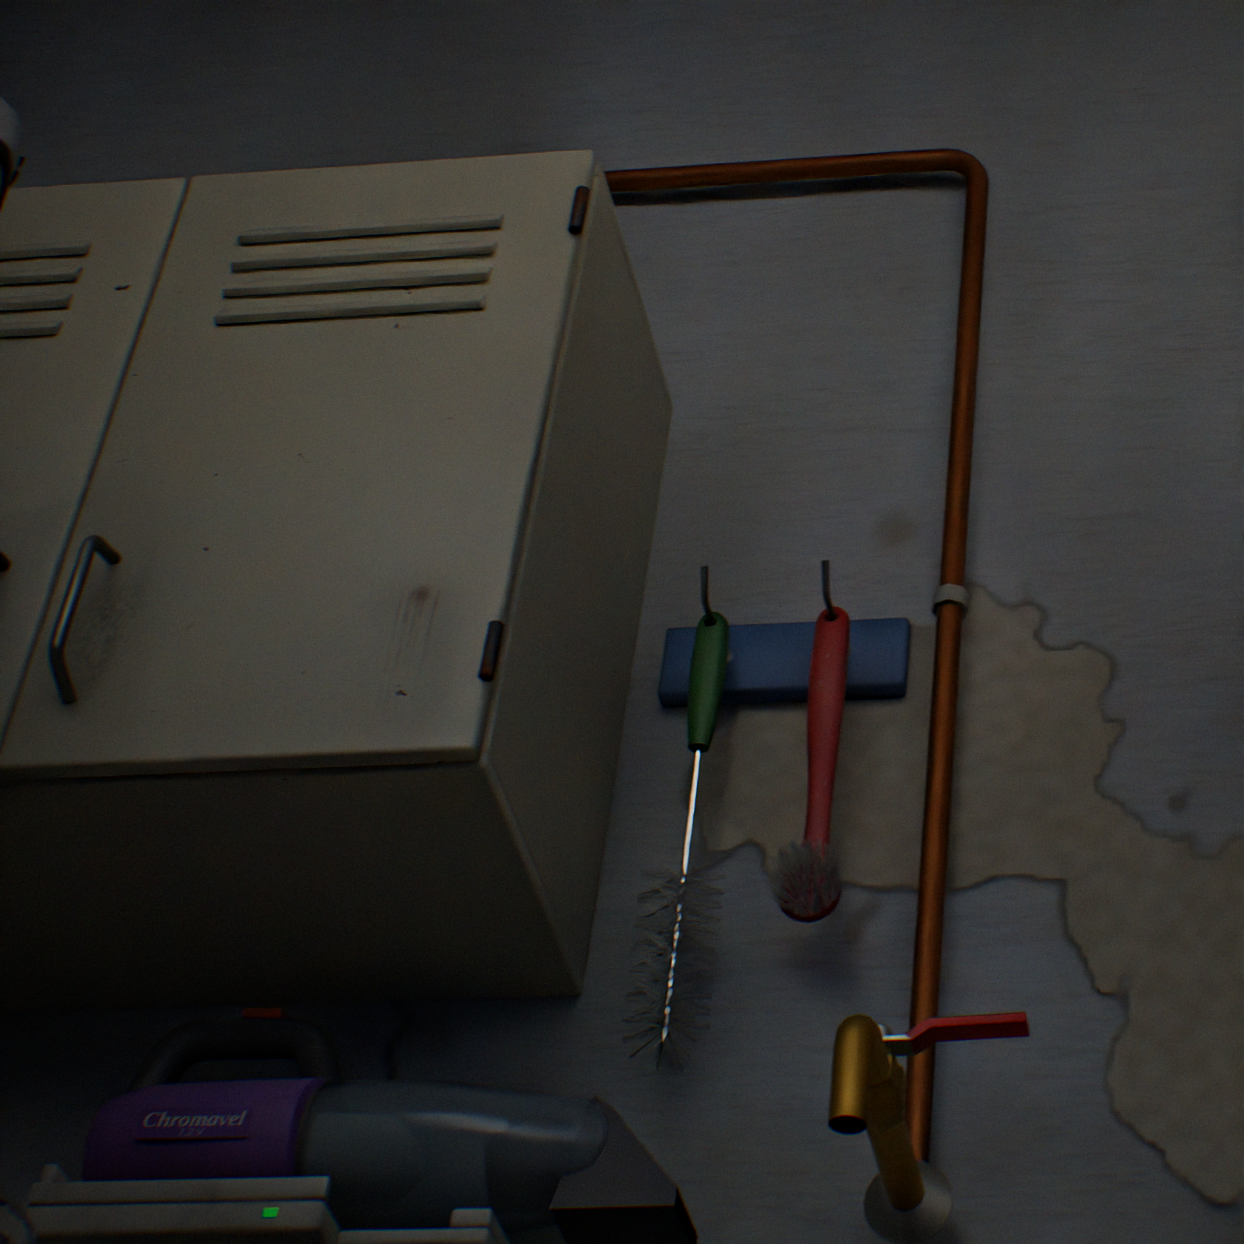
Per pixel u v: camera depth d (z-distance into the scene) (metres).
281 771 1.689
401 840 1.731
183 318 1.940
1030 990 1.815
